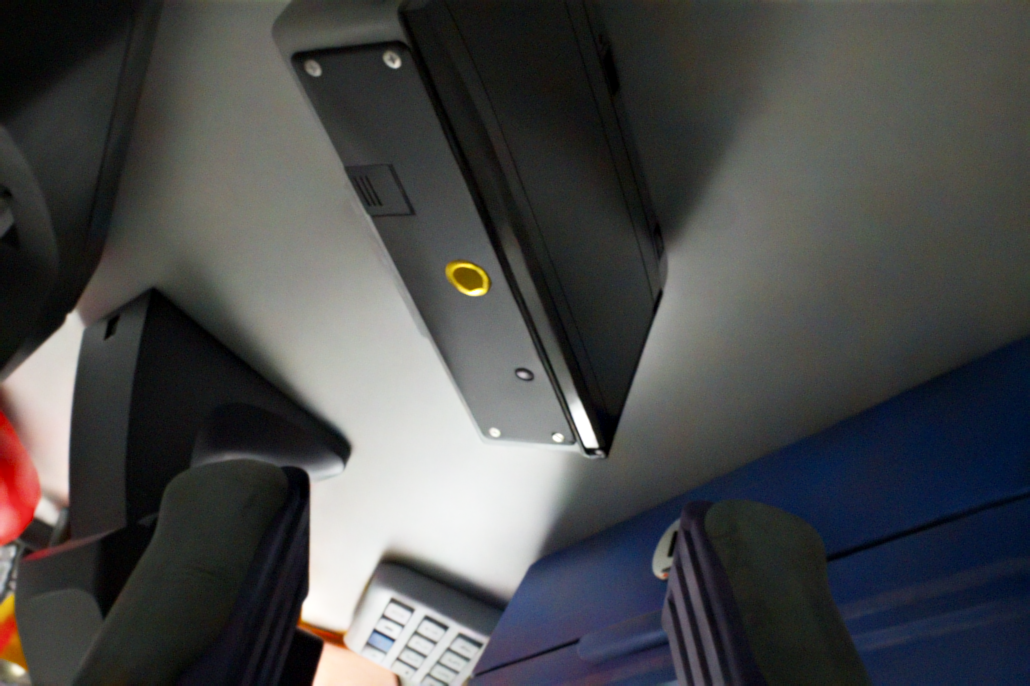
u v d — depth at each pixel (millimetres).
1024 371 245
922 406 270
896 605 234
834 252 258
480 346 225
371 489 432
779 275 269
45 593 348
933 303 260
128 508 350
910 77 216
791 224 255
